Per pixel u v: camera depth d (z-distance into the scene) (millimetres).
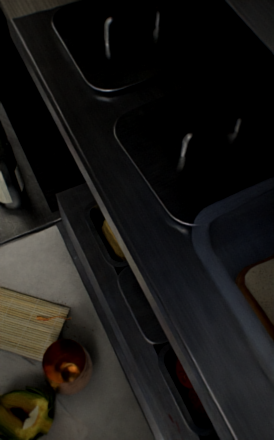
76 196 942
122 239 426
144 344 796
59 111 503
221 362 374
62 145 1144
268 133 486
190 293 402
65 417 826
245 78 537
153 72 525
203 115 495
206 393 361
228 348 380
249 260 420
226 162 465
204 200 441
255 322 382
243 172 459
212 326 388
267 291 374
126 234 429
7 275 957
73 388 773
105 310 905
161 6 584
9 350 873
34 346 878
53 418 825
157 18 555
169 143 474
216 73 539
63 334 900
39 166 1110
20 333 889
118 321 815
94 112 502
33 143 1141
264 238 432
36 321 904
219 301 400
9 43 1317
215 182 452
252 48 563
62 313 909
